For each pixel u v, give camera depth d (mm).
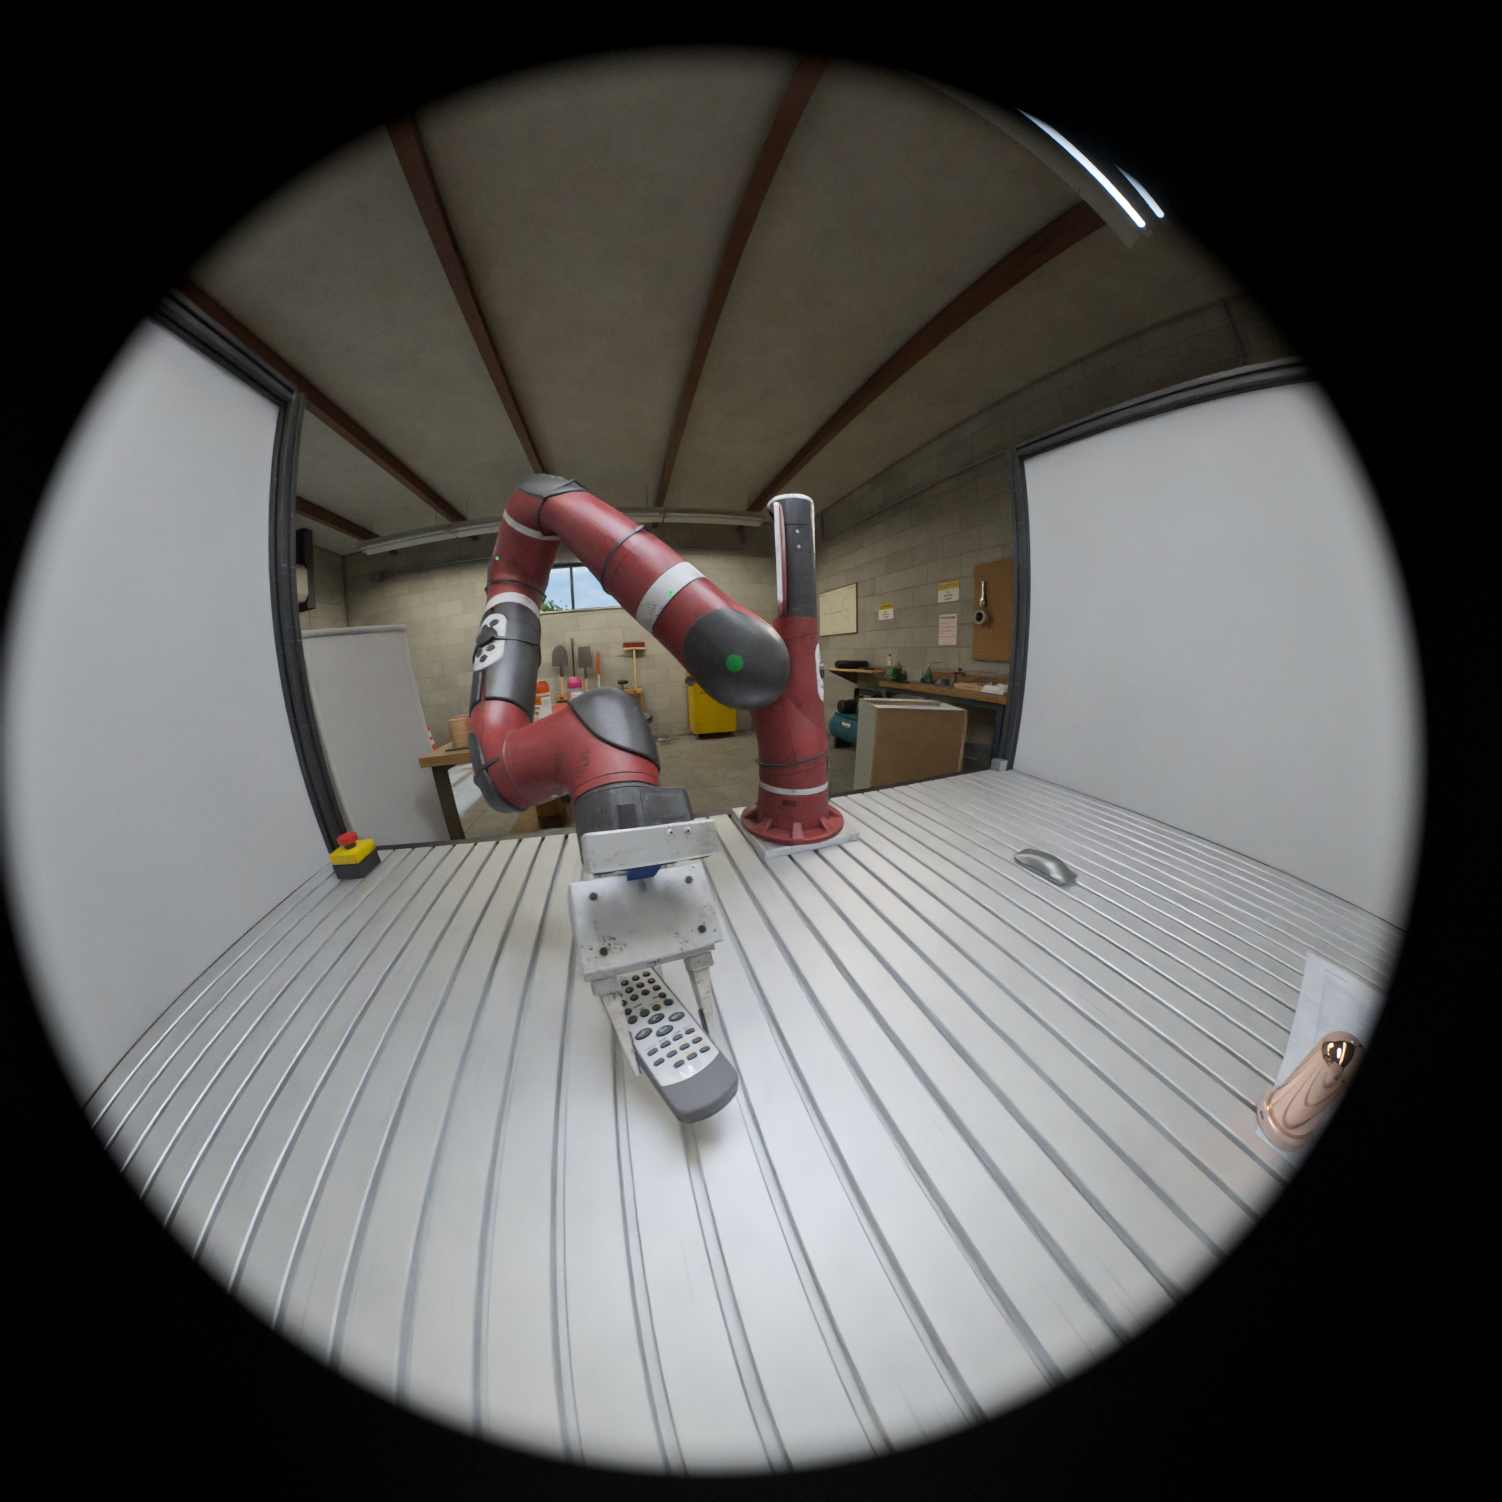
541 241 709
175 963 190
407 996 311
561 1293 95
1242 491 232
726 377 1846
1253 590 278
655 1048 222
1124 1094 147
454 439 2057
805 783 625
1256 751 321
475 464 2496
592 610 4601
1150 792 564
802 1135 200
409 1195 126
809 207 615
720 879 560
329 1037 229
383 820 1250
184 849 247
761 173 438
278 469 352
